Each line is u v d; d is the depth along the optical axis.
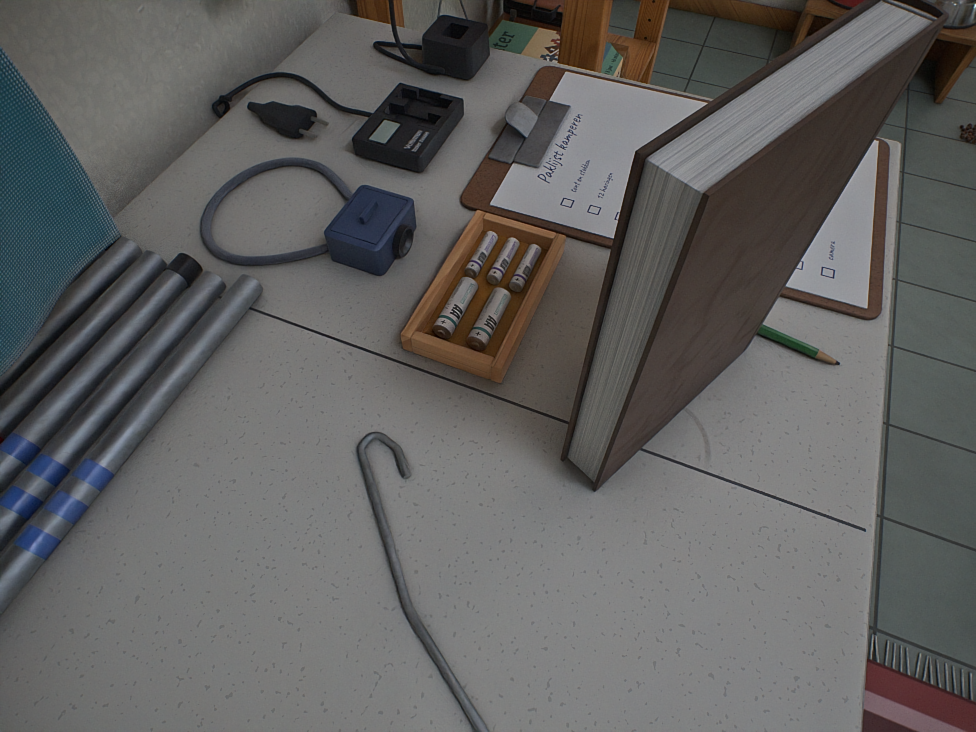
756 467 0.392
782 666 0.329
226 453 0.397
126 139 0.531
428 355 0.435
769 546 0.364
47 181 0.285
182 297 0.446
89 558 0.359
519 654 0.331
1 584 0.335
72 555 0.360
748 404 0.418
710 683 0.324
